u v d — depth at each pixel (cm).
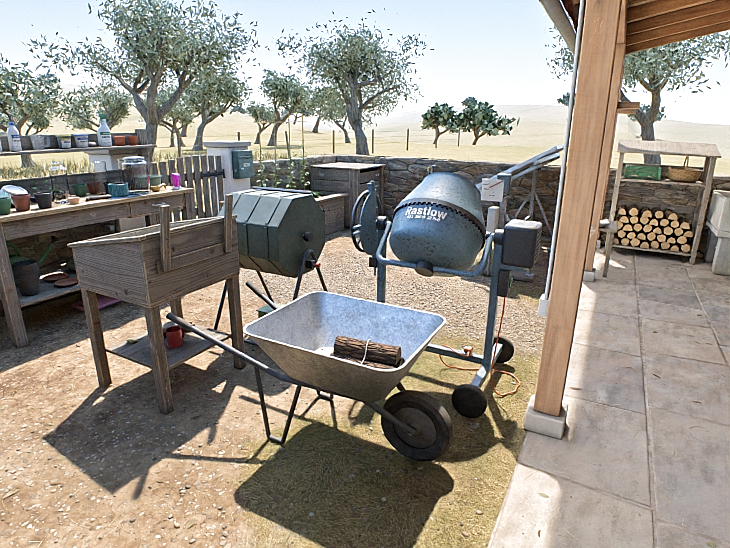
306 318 230.0
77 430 217.1
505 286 235.8
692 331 333.8
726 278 458.4
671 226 509.6
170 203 387.8
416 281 438.2
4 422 220.4
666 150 492.2
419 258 238.7
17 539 156.7
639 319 355.6
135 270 210.2
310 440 213.9
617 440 215.1
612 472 194.3
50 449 203.3
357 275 453.6
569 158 185.2
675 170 496.5
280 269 287.1
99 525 164.6
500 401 247.2
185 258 225.1
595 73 173.0
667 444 211.7
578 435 219.0
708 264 505.8
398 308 221.2
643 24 407.3
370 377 170.9
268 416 232.3
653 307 379.4
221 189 531.2
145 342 259.1
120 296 221.5
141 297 213.4
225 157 524.0
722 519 168.5
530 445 212.2
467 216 227.0
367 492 184.0
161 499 178.1
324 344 232.1
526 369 280.4
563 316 202.8
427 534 164.5
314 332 231.6
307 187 675.8
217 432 219.0
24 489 179.4
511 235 222.7
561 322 203.9
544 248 564.5
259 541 160.7
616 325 343.6
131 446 207.3
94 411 232.3
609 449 208.9
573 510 174.7
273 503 177.6
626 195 555.7
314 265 294.7
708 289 424.2
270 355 196.0
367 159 706.5
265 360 287.7
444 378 269.9
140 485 184.6
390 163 690.8
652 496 181.2
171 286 221.3
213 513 172.2
